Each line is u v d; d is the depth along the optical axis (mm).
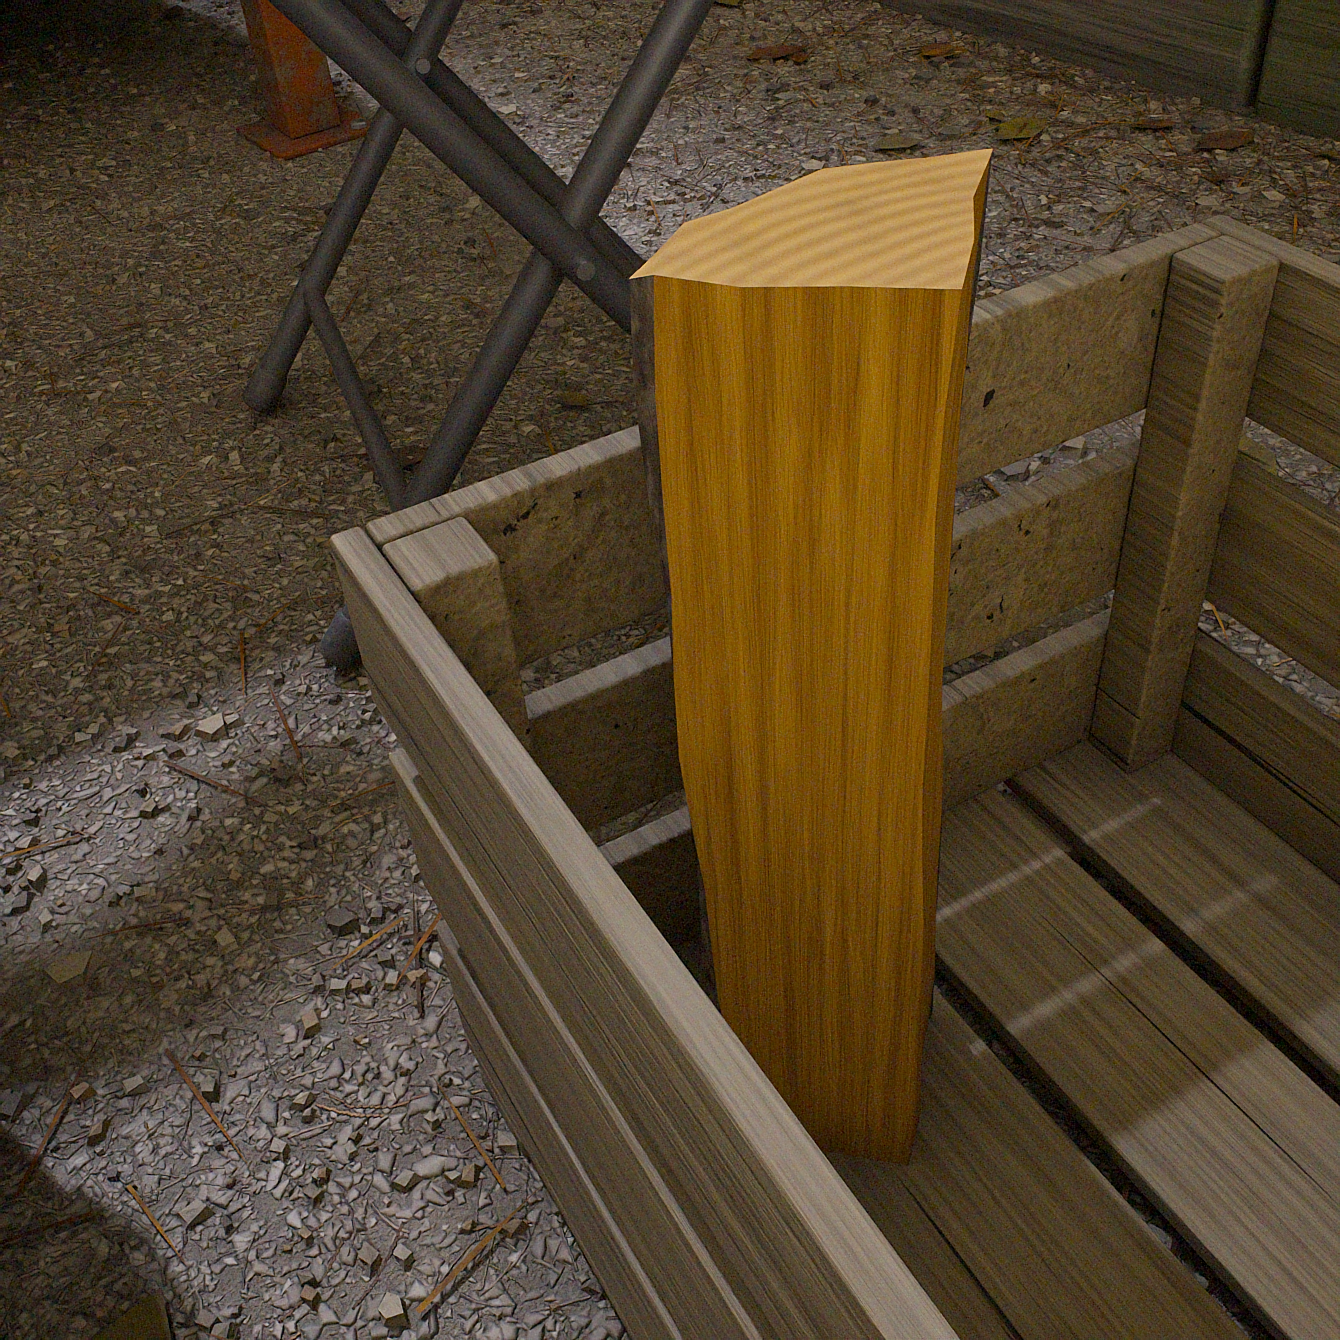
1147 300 488
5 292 1110
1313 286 465
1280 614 533
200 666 748
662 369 302
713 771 375
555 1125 436
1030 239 1051
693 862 535
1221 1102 494
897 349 287
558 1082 394
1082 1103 497
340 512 847
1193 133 1173
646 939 279
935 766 404
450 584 374
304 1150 531
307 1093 545
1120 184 1111
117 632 776
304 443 909
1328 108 1133
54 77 1502
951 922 560
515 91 1367
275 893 622
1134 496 541
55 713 729
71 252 1160
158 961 603
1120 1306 444
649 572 442
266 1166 527
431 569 375
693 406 306
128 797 679
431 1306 483
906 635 331
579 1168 425
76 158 1319
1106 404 507
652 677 469
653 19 1500
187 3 1672
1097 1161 502
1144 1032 517
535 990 374
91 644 769
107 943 612
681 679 356
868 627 331
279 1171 525
